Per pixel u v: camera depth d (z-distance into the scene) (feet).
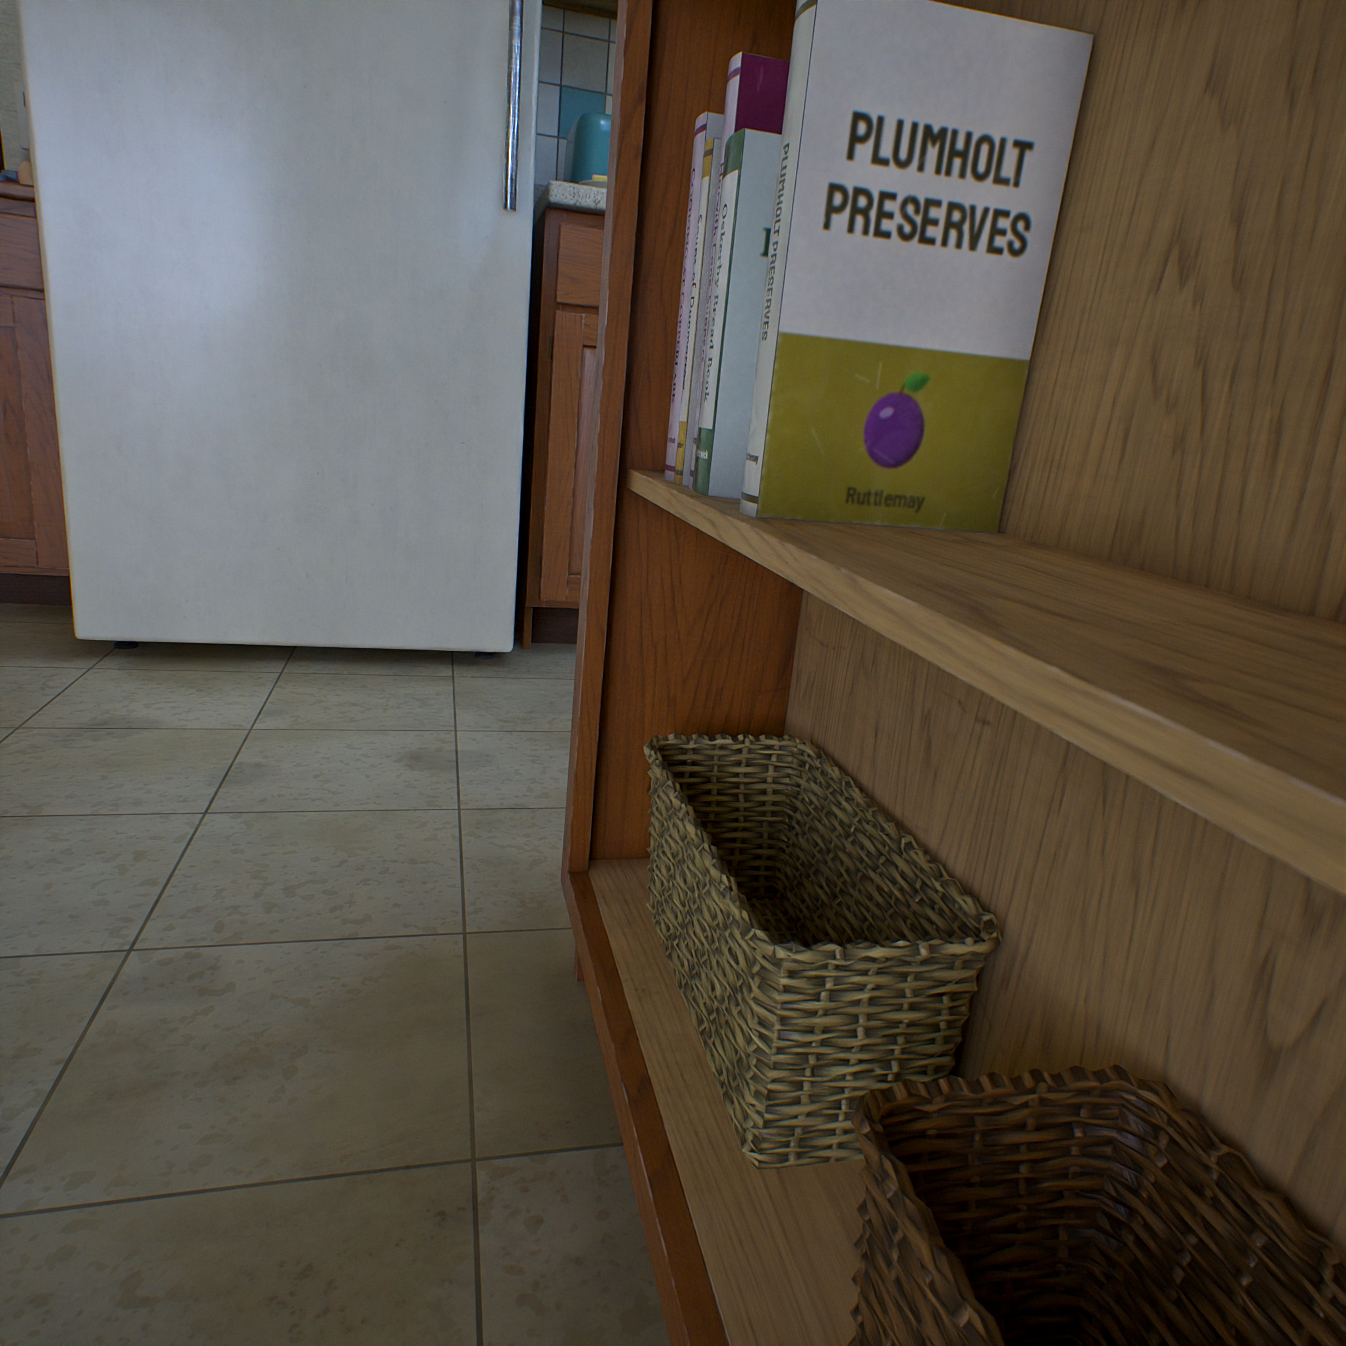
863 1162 1.847
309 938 3.134
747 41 2.389
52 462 6.250
